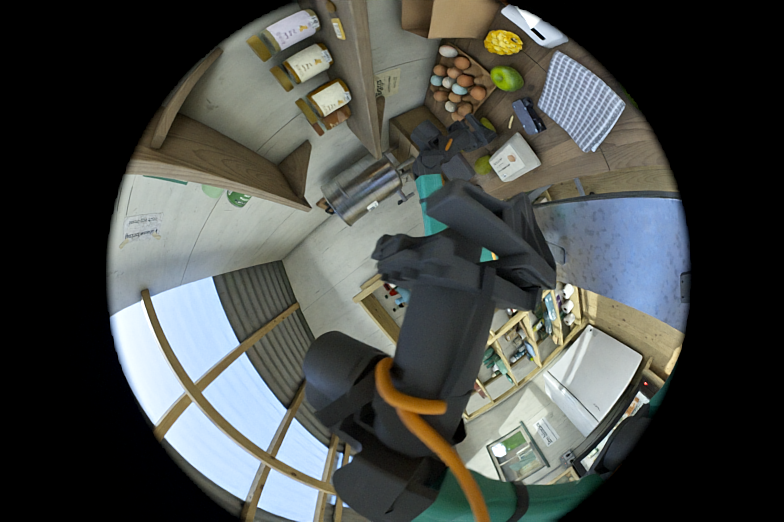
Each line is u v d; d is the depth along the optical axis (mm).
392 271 111
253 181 246
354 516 368
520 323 1244
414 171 412
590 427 425
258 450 258
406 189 1250
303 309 1394
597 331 1016
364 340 1468
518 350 1590
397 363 94
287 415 737
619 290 222
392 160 1016
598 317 1021
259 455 244
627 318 593
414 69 307
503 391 1716
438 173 378
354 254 1328
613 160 111
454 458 56
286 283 1369
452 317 84
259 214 574
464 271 71
